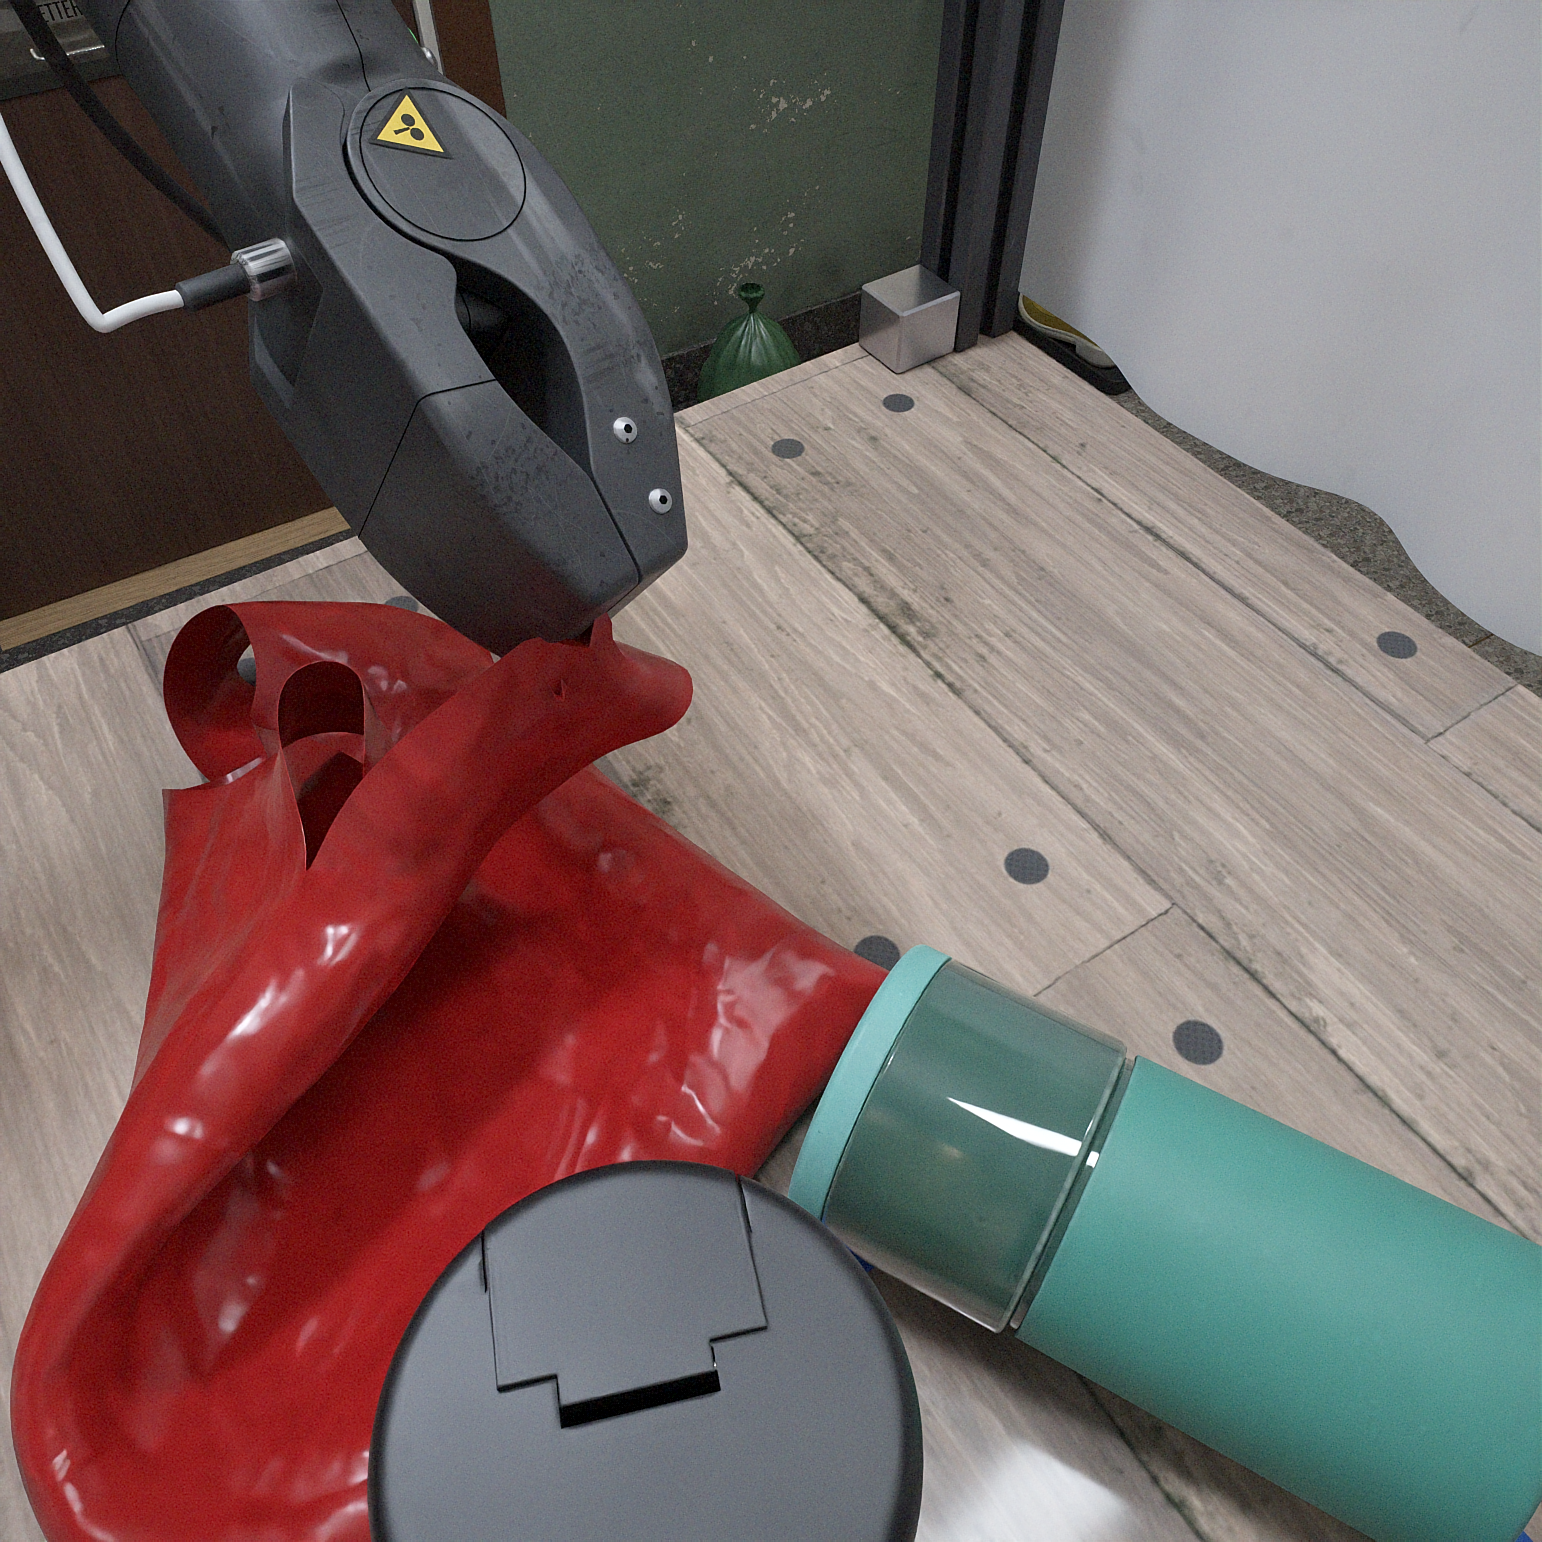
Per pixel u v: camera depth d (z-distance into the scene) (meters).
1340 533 1.991
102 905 0.463
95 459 1.778
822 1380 0.178
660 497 0.297
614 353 0.293
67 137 1.502
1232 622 0.553
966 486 0.614
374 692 0.483
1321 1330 0.291
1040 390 0.665
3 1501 0.341
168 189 0.407
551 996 0.415
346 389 0.292
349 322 0.273
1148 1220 0.305
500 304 0.291
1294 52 0.505
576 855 0.427
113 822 0.488
